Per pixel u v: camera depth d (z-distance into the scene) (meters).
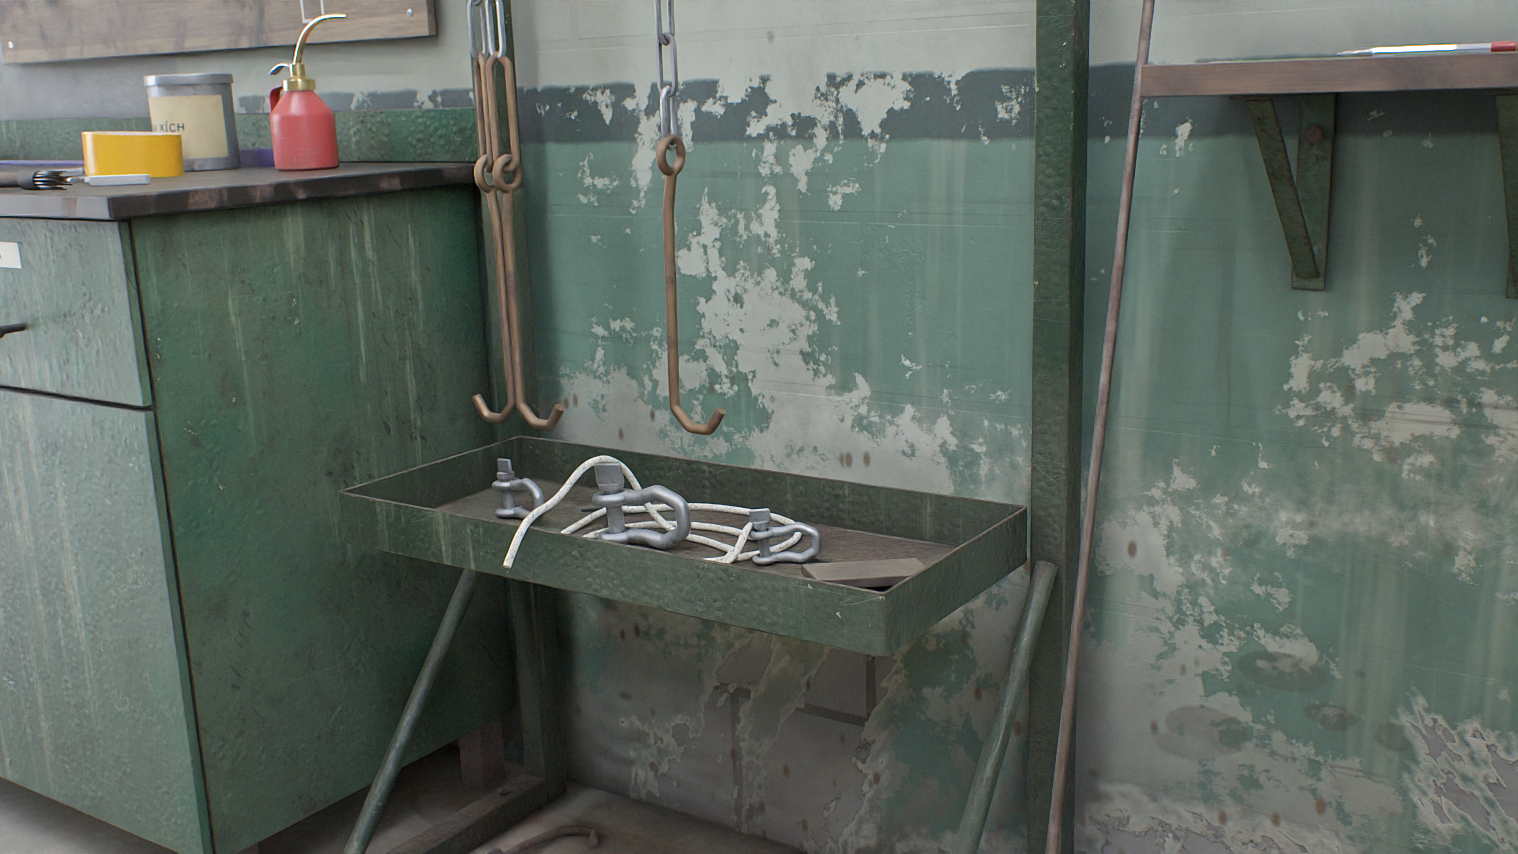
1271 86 1.107
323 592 1.761
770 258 1.684
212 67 2.168
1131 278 1.449
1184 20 1.367
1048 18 1.368
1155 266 1.433
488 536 1.509
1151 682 1.530
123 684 1.680
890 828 1.764
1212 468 1.444
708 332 1.757
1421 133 1.275
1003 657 1.624
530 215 1.877
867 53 1.559
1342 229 1.328
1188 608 1.490
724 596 1.348
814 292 1.661
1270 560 1.431
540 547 1.470
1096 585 1.542
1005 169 1.499
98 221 1.512
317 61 2.038
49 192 1.542
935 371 1.595
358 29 1.940
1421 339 1.311
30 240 1.591
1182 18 1.368
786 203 1.656
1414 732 1.389
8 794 2.083
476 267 1.915
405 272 1.815
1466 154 1.259
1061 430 1.450
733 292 1.724
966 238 1.540
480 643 1.996
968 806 1.404
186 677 1.617
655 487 1.554
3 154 2.482
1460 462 1.315
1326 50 1.304
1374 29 1.278
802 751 1.815
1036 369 1.451
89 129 2.328
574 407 1.906
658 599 1.395
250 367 1.641
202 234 1.573
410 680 1.895
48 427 1.652
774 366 1.714
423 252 1.836
